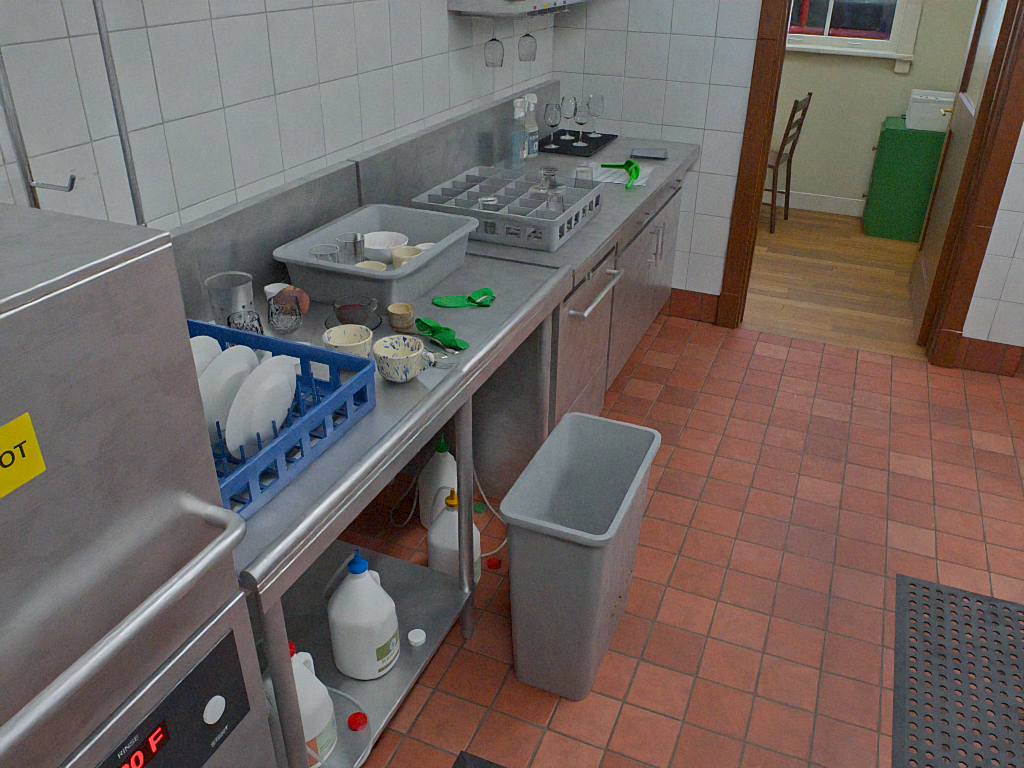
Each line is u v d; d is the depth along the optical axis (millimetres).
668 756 1995
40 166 1568
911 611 2439
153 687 1064
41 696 823
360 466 1455
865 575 2578
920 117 5134
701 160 3892
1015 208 3464
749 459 3143
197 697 1149
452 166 3088
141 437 964
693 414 3432
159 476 1004
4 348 774
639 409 3460
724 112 3755
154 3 1737
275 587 1257
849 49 5506
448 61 2998
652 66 3787
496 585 2516
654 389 3614
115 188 1745
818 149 5847
